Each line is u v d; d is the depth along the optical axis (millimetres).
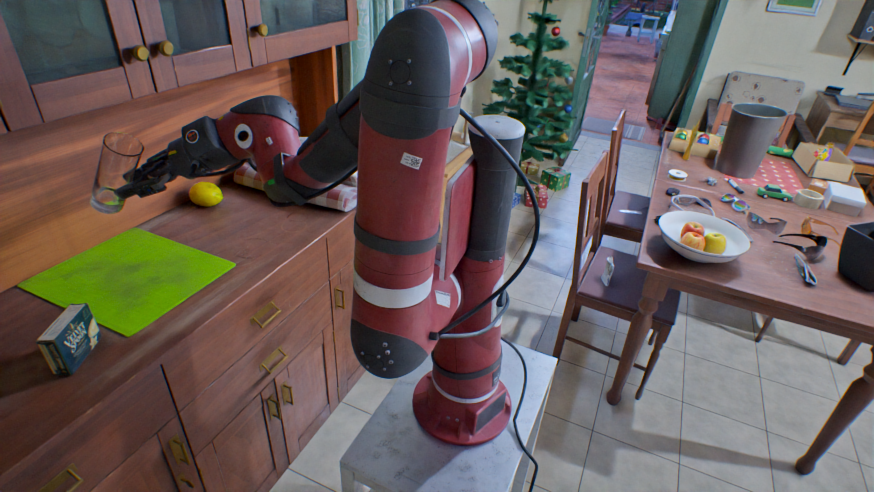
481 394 947
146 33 1001
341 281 1633
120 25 951
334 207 1518
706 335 2527
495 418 1014
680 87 5216
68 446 883
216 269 1247
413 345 697
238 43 1218
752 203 2093
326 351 1670
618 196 2775
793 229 1922
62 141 1153
